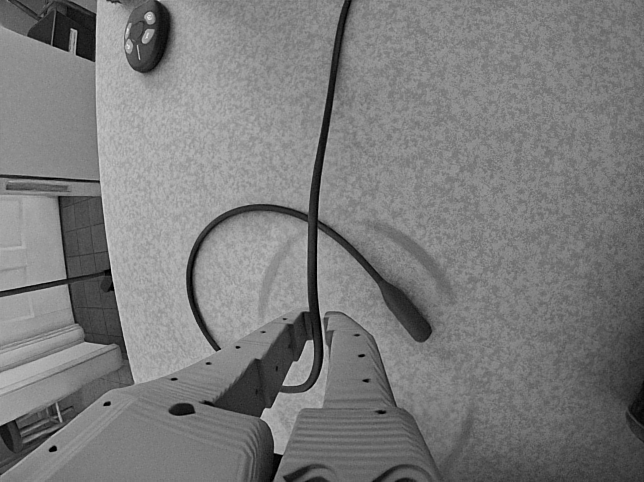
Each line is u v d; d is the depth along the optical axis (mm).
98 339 1496
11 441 1100
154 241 192
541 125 115
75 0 1348
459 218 126
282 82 166
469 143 127
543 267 109
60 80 847
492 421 108
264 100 169
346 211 146
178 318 179
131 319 195
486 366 113
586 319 99
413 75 140
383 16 148
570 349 100
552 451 95
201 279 175
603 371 92
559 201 110
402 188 137
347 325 86
